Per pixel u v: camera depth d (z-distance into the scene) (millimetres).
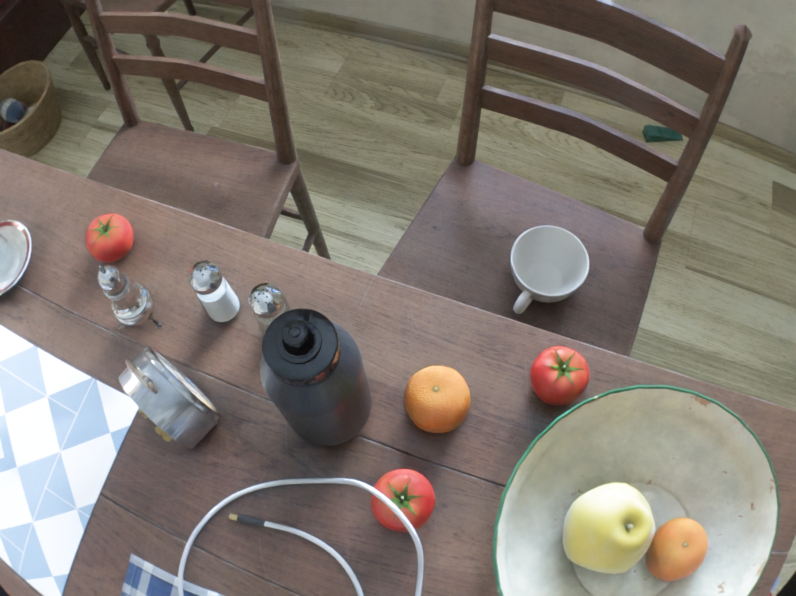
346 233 1623
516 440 632
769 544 493
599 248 1065
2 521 594
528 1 847
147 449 641
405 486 572
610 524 502
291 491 618
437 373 622
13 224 758
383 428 645
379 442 639
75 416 656
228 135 1786
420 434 640
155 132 1224
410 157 1720
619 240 1070
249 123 1801
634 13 783
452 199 1120
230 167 1173
